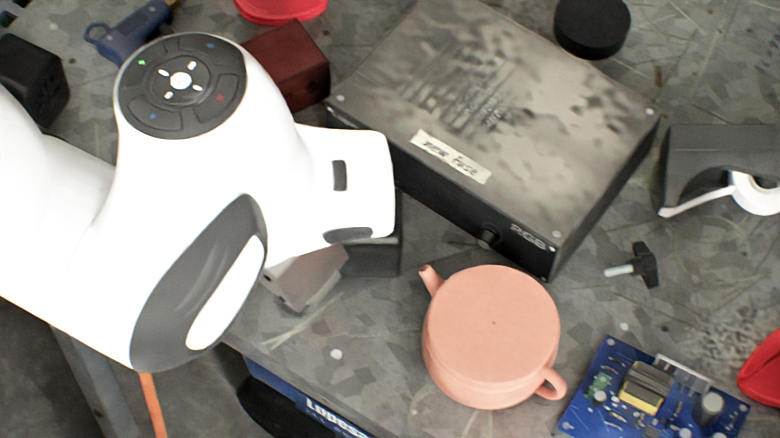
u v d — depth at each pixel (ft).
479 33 3.481
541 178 3.276
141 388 6.151
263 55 3.487
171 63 2.308
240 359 6.233
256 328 3.315
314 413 5.486
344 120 3.382
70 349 4.995
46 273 2.342
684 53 3.737
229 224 2.353
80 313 2.336
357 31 3.739
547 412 3.231
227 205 2.356
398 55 3.442
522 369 3.079
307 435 5.691
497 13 3.514
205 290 2.322
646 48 3.741
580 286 3.391
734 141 3.387
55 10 3.755
